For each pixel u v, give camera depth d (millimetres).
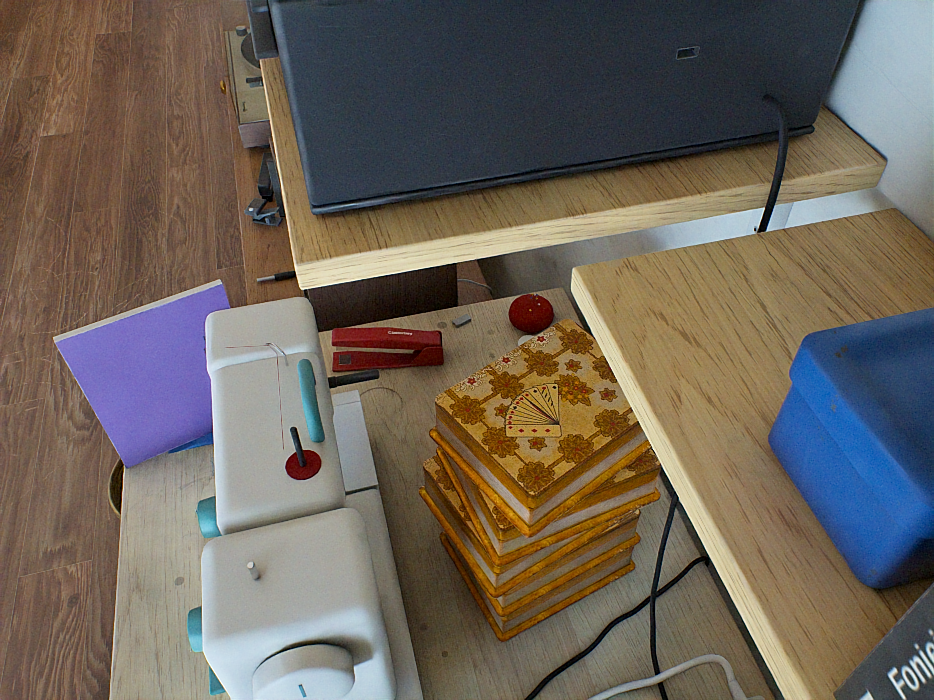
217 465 612
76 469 1833
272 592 535
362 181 448
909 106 477
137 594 827
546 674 766
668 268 460
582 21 413
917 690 246
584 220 466
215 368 679
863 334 325
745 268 460
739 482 358
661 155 491
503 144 455
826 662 302
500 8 396
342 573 544
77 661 1527
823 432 323
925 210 480
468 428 646
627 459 681
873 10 491
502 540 654
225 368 677
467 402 665
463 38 403
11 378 2029
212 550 558
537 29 410
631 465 683
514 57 418
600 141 471
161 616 811
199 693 757
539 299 1086
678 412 386
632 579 834
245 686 547
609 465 668
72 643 1551
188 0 3608
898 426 292
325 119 415
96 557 1677
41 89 3051
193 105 2970
